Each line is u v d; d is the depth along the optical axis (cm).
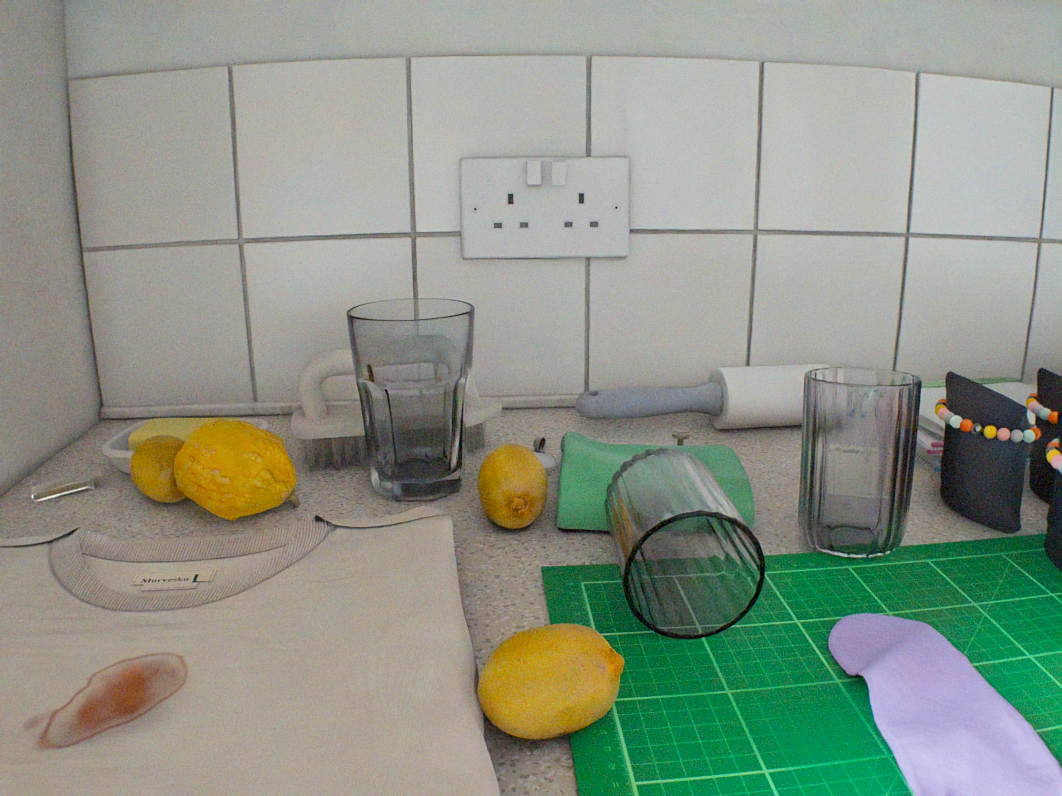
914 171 69.5
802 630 37.0
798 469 58.0
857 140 68.3
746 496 47.3
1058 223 71.6
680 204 69.1
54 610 36.9
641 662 35.0
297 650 33.9
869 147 68.6
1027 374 76.1
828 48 66.8
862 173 69.2
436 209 67.9
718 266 70.9
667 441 64.3
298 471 58.5
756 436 65.2
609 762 28.8
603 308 71.4
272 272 68.5
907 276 72.3
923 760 27.2
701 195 69.0
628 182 67.5
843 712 31.0
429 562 39.4
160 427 59.1
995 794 25.4
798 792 26.8
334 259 68.6
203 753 27.2
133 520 49.9
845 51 67.0
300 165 66.0
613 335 72.2
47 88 59.6
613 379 73.4
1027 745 27.5
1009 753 27.2
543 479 47.9
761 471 57.7
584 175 67.0
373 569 40.8
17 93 55.0
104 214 65.9
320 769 26.8
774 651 35.5
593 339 72.2
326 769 26.8
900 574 41.8
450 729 27.2
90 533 45.6
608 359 72.8
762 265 71.2
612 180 67.3
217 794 25.3
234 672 32.3
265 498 49.3
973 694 31.0
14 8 53.2
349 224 67.8
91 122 63.5
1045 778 25.8
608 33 65.5
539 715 28.1
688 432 61.8
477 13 64.4
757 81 66.4
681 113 66.8
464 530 49.0
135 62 63.4
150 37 62.9
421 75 64.6
